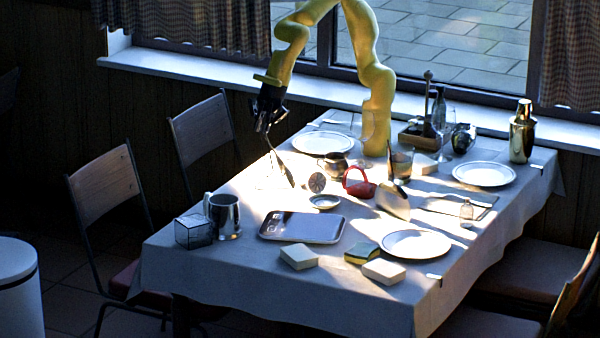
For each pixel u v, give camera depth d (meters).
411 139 4.690
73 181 4.335
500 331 4.136
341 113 4.978
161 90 5.386
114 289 4.391
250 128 5.278
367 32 4.412
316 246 4.036
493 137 4.846
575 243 4.875
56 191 5.824
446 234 4.114
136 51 5.501
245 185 4.417
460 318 4.207
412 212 4.248
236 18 5.056
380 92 4.524
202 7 5.093
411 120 4.694
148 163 5.563
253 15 5.027
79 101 5.588
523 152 4.554
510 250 4.621
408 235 4.088
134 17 5.252
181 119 4.812
